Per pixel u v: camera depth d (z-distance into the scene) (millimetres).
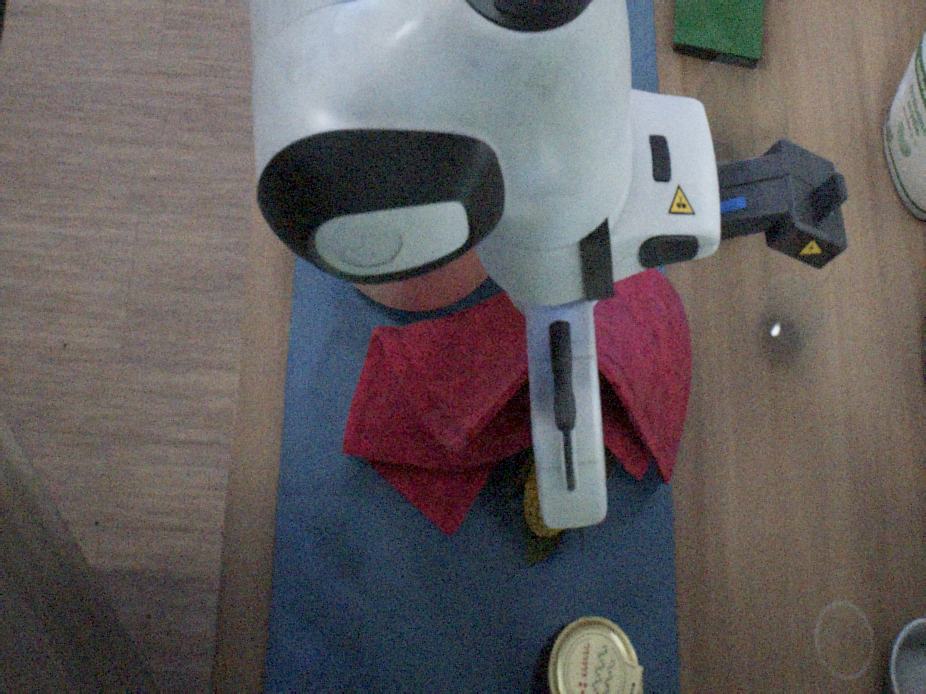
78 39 2148
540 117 597
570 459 689
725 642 924
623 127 669
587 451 706
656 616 927
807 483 976
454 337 974
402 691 893
